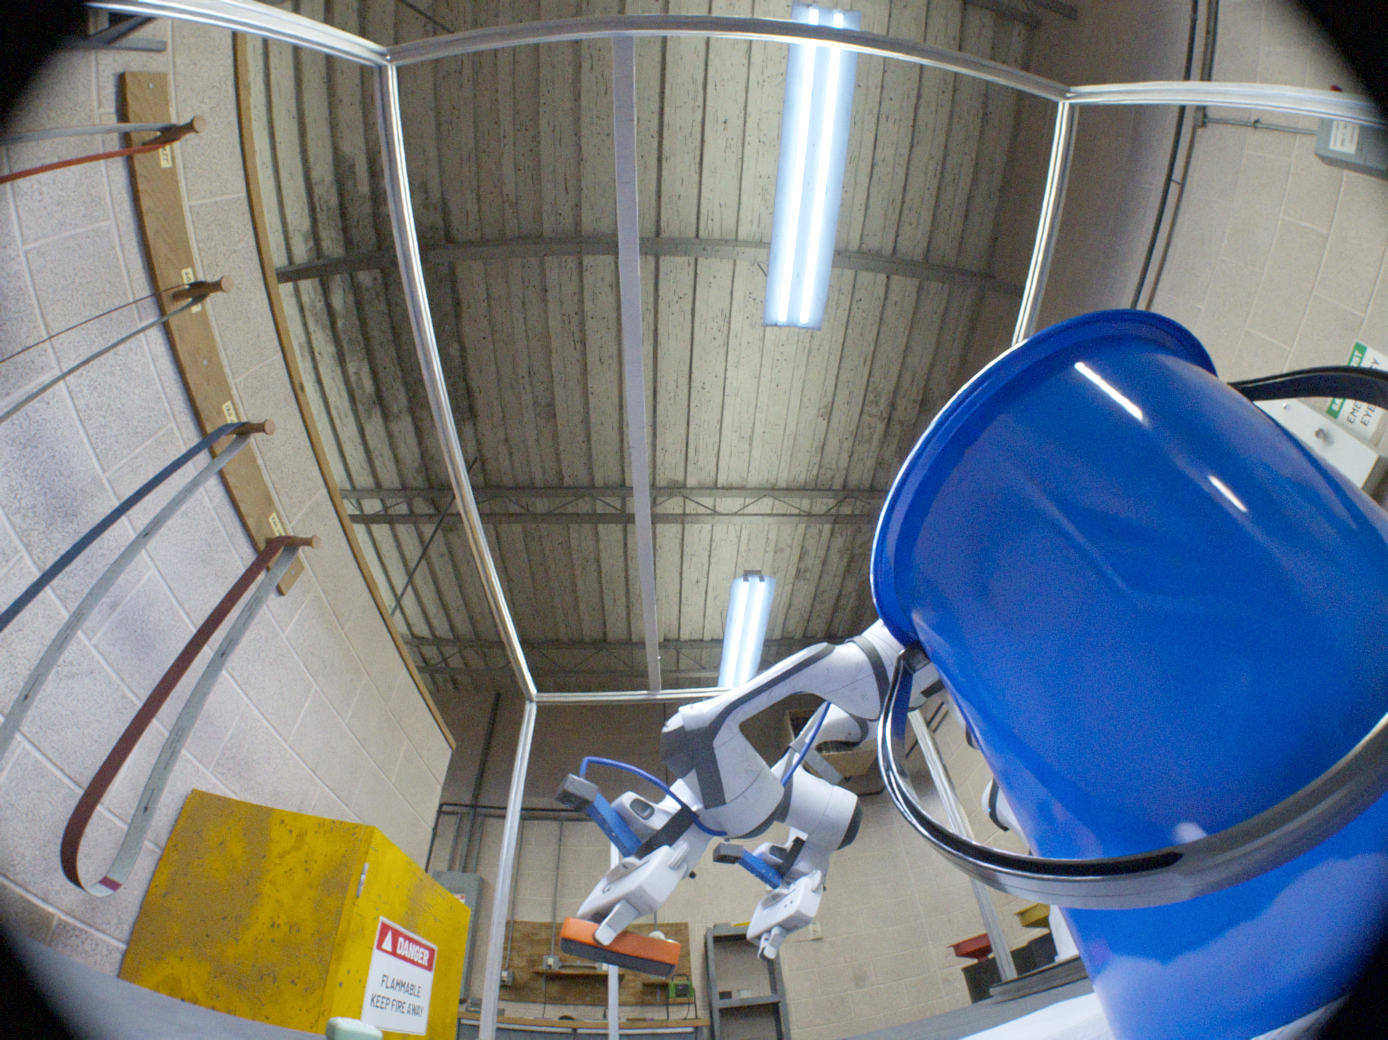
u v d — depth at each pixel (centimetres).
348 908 60.6
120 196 47.6
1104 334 20.7
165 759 59.3
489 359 269.7
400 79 177.9
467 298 251.2
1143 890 9.0
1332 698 7.5
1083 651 15.0
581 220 230.5
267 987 46.5
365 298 243.0
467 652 421.3
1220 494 12.7
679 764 56.7
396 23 158.9
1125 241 157.8
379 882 70.1
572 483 322.9
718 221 238.5
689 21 60.6
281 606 108.0
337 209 208.7
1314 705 7.8
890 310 270.8
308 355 253.7
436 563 359.6
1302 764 7.5
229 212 76.4
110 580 51.5
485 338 262.3
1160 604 12.9
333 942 55.5
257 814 69.1
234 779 83.1
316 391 267.7
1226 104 36.7
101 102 35.6
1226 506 12.3
